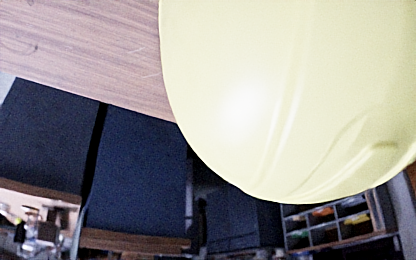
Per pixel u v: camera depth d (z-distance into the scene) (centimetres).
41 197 100.6
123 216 119.1
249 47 8.6
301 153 9.1
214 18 9.1
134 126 148.5
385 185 188.3
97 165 124.7
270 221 255.3
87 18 21.3
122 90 30.6
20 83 120.7
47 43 23.3
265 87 8.9
